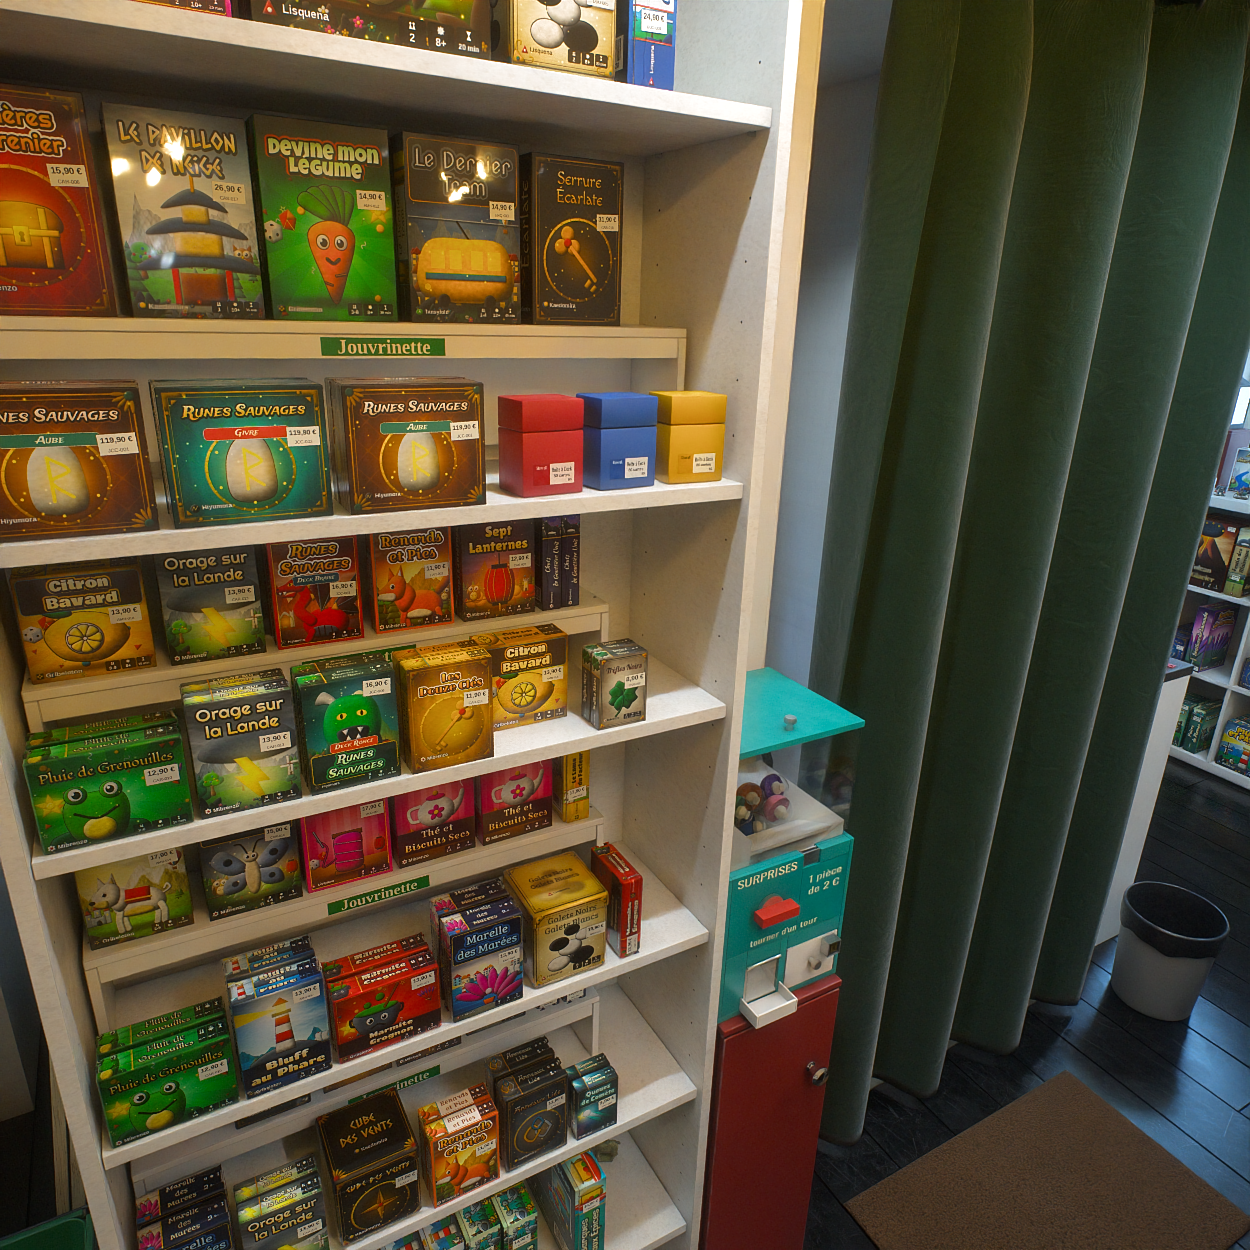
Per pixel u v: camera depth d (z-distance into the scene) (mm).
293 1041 984
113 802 811
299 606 966
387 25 732
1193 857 3126
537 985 1148
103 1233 925
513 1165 1229
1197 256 1593
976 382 1421
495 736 1042
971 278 1357
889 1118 2076
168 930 1016
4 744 761
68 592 857
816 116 2715
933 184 1342
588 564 1278
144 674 903
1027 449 1596
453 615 1065
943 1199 1884
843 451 1399
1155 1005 2380
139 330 807
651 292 1159
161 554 882
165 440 739
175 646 916
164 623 932
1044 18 1364
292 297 870
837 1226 1827
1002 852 2075
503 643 1025
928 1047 2060
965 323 1380
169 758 823
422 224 905
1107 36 1379
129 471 734
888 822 1696
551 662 1061
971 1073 2207
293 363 985
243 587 930
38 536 718
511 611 1100
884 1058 2134
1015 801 2025
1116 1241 1809
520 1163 1235
